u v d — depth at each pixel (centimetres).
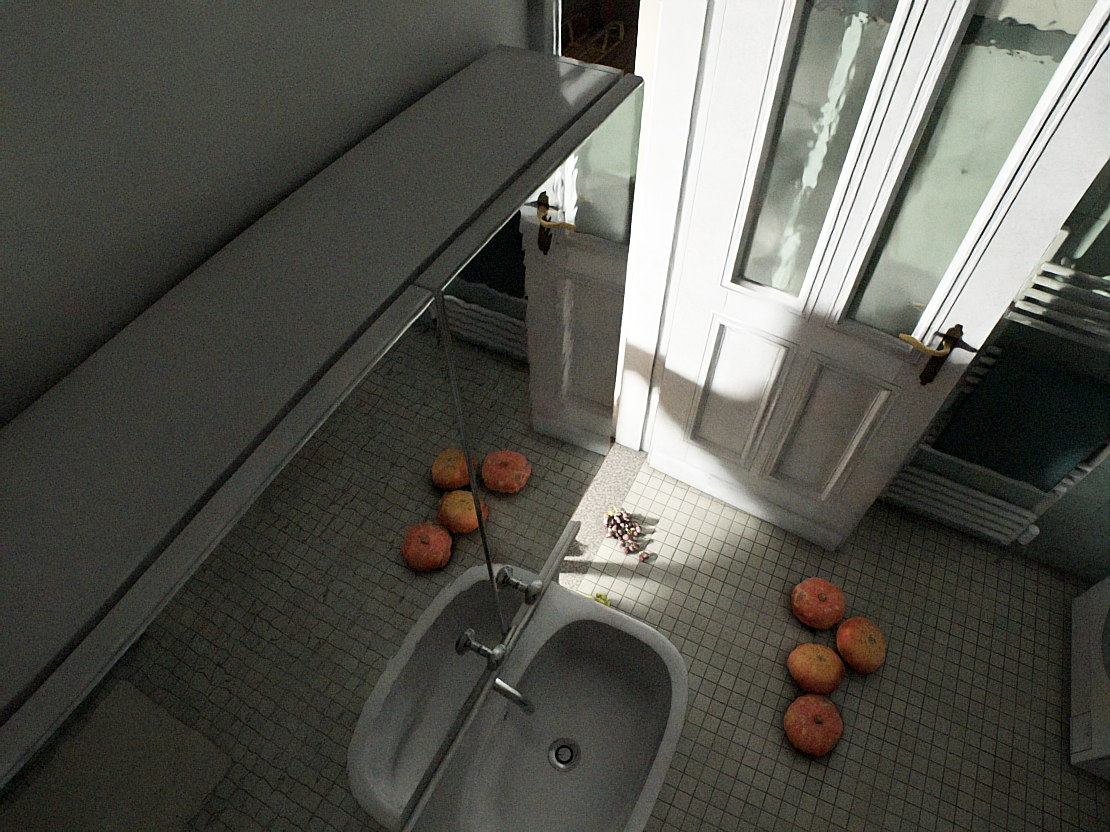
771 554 234.8
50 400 32.7
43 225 31.1
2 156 28.4
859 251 150.8
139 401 32.8
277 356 34.8
